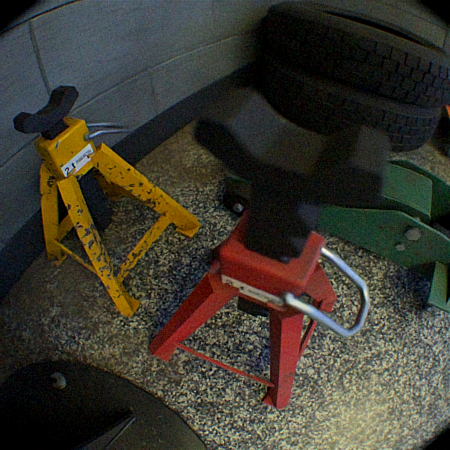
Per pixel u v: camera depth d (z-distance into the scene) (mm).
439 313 409
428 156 681
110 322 415
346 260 484
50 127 246
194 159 633
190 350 327
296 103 646
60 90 240
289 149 113
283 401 313
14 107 292
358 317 211
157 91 553
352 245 503
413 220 357
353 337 400
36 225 445
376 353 379
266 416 329
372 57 419
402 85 445
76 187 309
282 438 304
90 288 449
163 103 594
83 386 334
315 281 256
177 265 480
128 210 548
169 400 344
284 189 117
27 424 245
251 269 181
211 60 635
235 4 544
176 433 301
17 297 425
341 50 444
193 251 496
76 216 315
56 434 267
